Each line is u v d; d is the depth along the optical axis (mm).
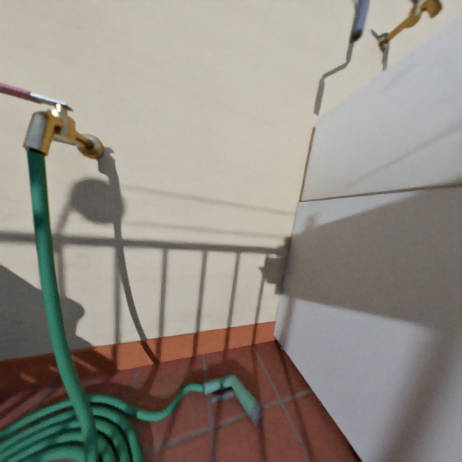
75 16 271
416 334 232
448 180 211
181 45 328
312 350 409
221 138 391
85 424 237
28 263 315
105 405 339
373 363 280
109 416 313
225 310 499
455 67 212
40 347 350
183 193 387
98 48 288
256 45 376
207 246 436
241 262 483
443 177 215
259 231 483
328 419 364
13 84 263
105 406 337
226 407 363
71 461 261
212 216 423
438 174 220
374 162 298
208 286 462
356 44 467
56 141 294
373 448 271
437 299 215
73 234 330
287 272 531
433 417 211
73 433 283
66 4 265
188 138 367
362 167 318
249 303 526
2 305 314
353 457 308
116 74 303
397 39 514
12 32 252
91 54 286
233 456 289
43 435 278
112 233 353
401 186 257
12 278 311
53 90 279
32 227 306
